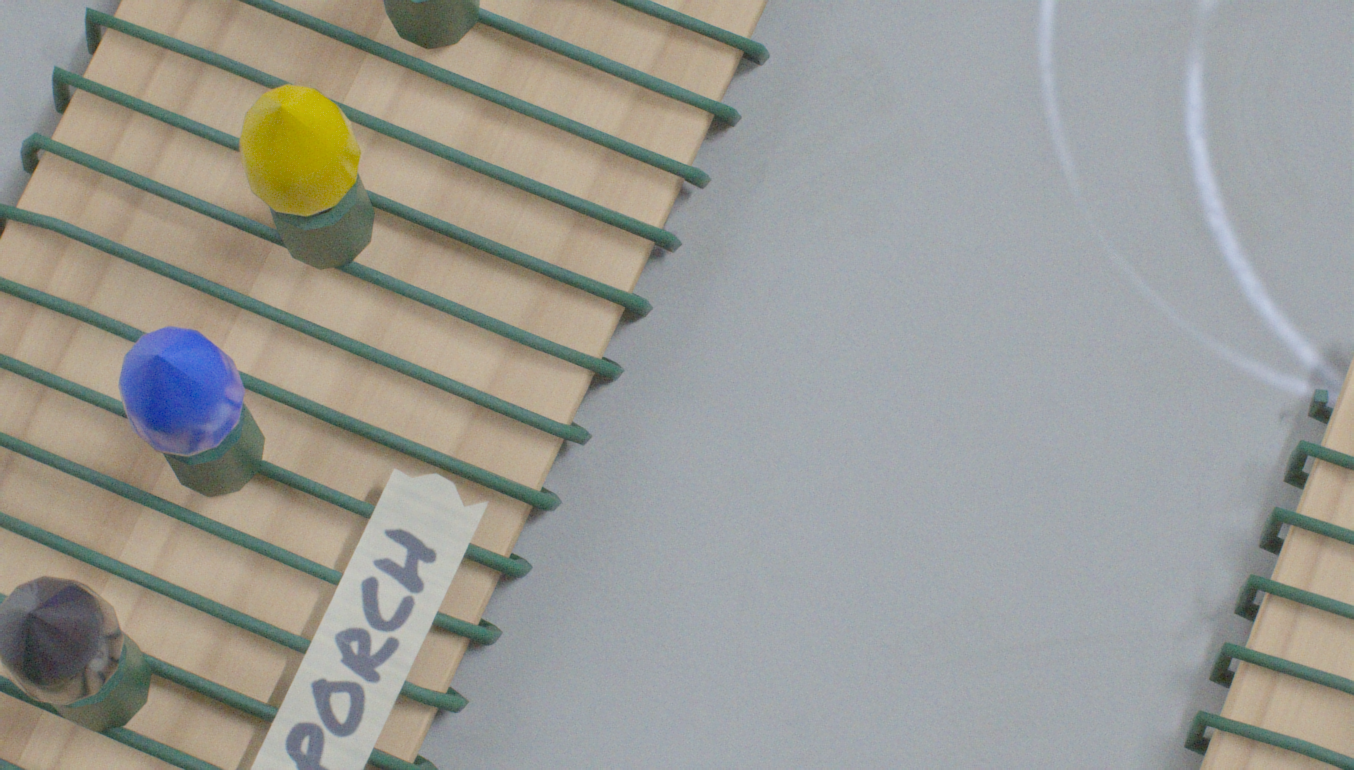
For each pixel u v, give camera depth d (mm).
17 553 636
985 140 666
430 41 650
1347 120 666
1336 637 629
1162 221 661
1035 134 666
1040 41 670
